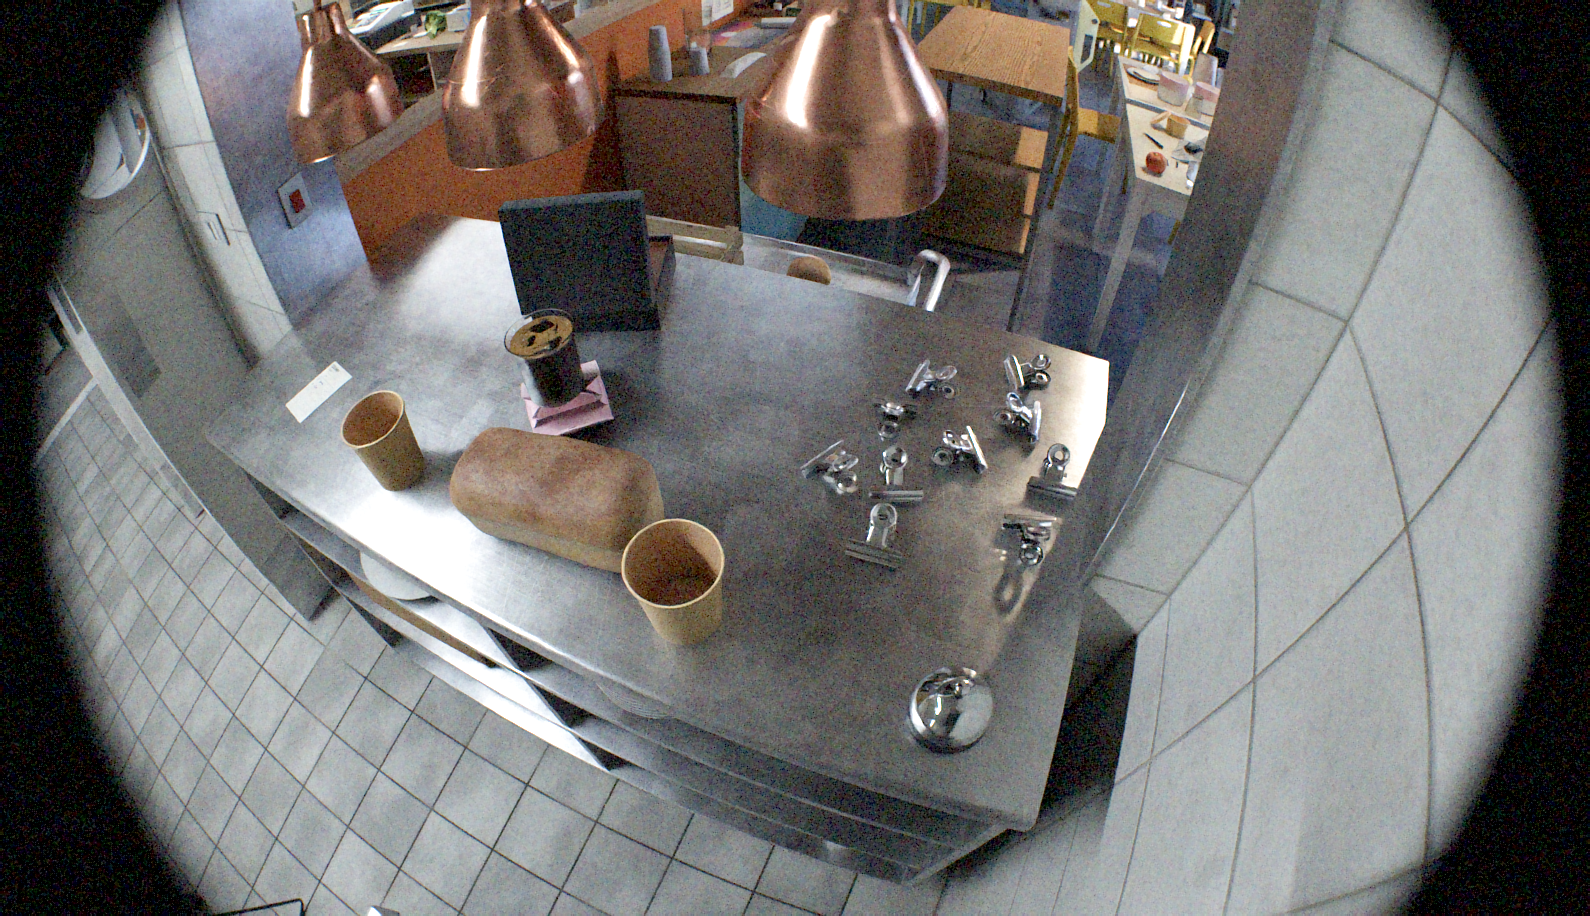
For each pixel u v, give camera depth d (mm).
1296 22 299
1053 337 2540
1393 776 213
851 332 1012
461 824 1362
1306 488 432
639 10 1934
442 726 1532
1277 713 370
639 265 901
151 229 914
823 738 626
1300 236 381
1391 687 247
